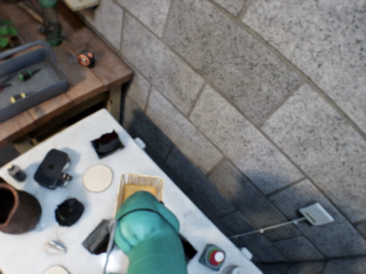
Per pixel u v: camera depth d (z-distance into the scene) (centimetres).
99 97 99.9
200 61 68.0
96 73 88.6
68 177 64.8
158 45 76.5
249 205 93.1
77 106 92.2
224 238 74.8
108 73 90.7
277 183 74.6
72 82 82.7
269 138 66.6
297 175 66.6
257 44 52.5
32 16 92.6
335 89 45.5
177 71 77.6
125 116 128.7
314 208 66.9
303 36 44.0
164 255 23.8
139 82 98.4
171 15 64.9
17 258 51.6
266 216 89.1
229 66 61.9
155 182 77.1
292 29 44.8
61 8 102.7
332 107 48.3
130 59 93.0
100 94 98.7
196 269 66.7
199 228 73.9
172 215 41.5
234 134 75.9
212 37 60.1
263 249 106.3
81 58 85.0
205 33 60.8
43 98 72.5
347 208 59.3
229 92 67.3
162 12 66.6
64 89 77.4
